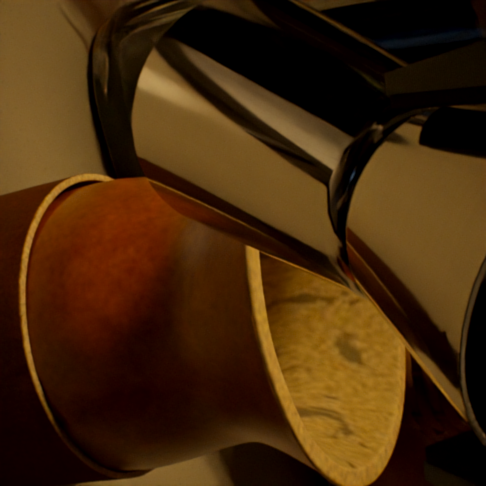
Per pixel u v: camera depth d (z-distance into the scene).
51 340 0.236
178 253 0.230
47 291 0.238
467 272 0.094
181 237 0.231
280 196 0.135
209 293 0.218
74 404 0.239
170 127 0.160
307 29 0.151
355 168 0.124
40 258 0.243
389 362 0.280
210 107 0.150
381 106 0.127
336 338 0.282
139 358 0.231
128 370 0.232
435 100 0.111
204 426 0.239
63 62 0.382
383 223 0.113
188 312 0.225
